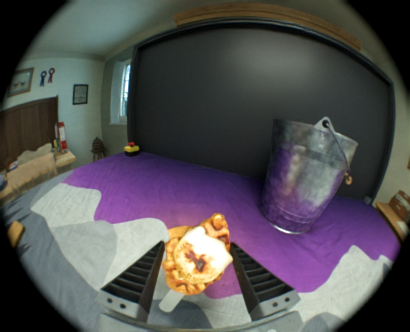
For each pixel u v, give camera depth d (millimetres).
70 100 1038
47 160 312
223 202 378
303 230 240
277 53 344
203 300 115
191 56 478
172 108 604
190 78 520
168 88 577
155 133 695
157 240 223
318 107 354
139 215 281
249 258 98
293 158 217
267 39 332
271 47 343
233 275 163
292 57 325
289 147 222
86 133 1525
